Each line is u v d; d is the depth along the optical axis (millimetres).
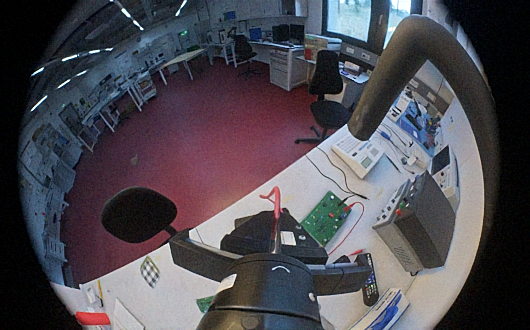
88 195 1585
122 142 2395
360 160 473
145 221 533
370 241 353
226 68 3943
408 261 219
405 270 228
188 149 1943
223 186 1549
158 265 360
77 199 1523
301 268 60
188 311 262
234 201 1436
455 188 174
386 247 321
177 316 241
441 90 606
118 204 402
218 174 1647
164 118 2595
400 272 239
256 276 51
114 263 920
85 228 1136
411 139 586
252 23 2864
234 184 1552
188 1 3951
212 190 1530
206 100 2743
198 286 327
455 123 346
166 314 237
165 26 4409
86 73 2739
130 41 3730
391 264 275
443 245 111
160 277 331
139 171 1805
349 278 62
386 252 310
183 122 2374
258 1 1866
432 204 199
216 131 2099
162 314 233
